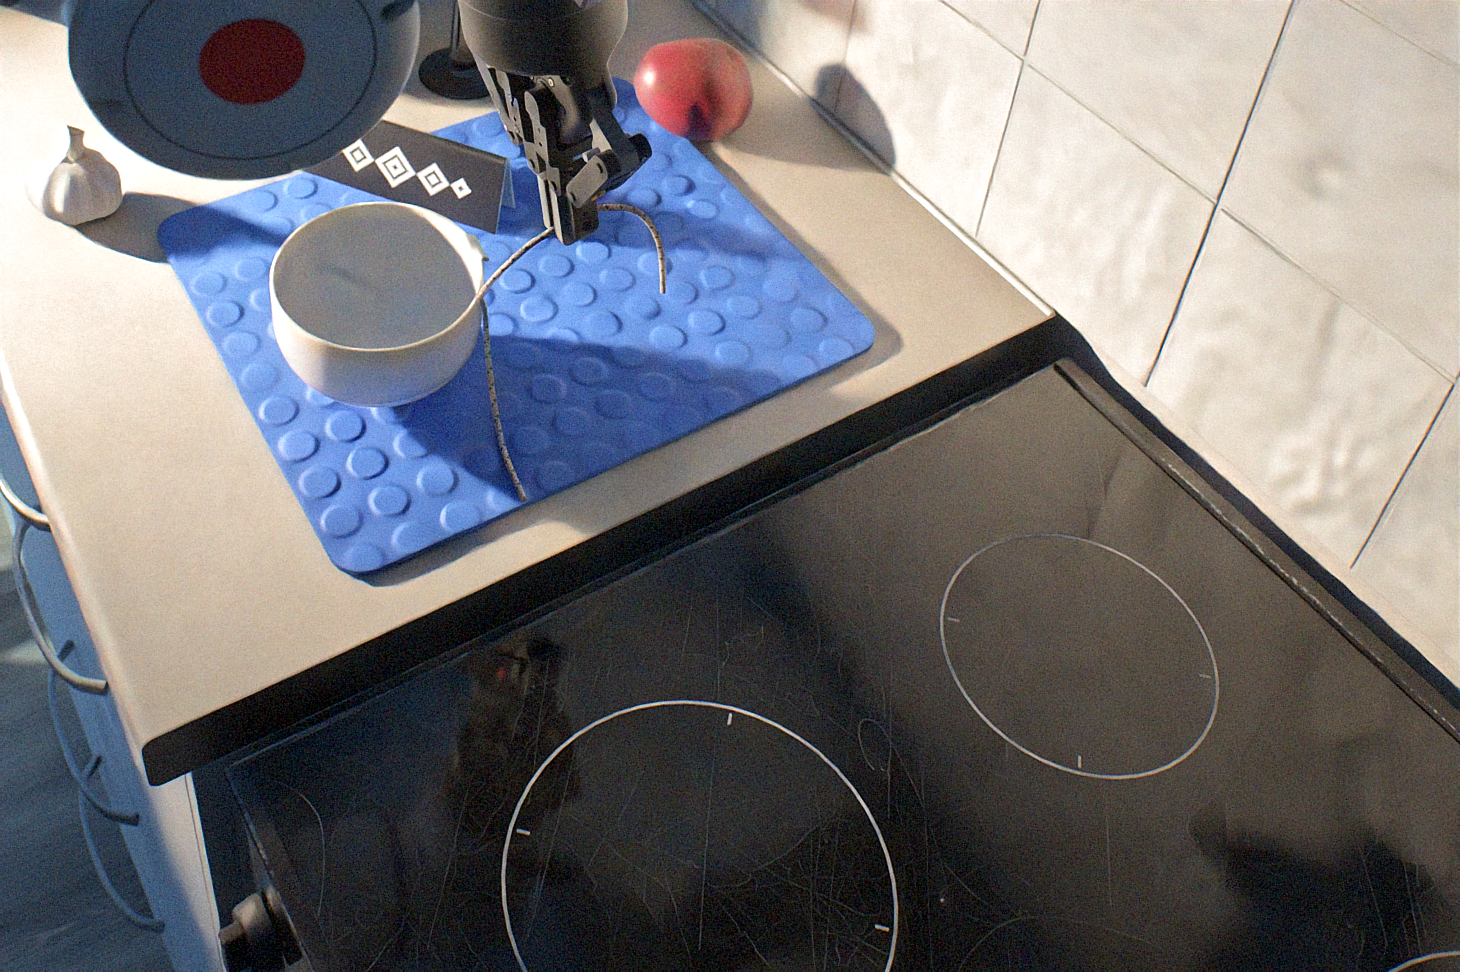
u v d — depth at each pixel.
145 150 0.441
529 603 0.820
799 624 0.797
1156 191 0.871
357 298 0.924
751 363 0.922
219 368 0.905
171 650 0.751
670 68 1.063
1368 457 0.785
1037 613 0.807
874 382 0.919
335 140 0.456
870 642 0.789
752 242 1.011
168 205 1.021
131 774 1.095
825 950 0.659
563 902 0.673
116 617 0.764
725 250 1.003
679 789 0.719
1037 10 0.921
